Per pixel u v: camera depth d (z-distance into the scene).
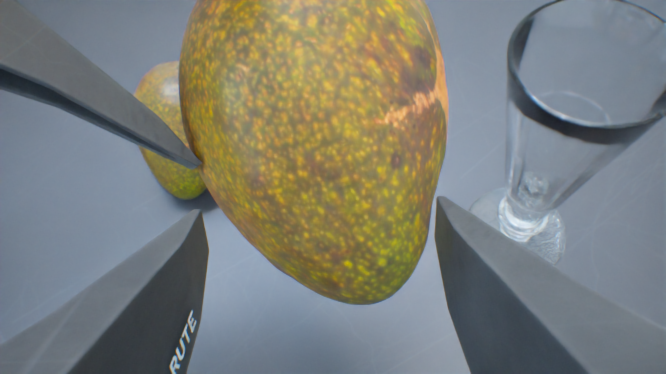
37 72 0.117
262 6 0.120
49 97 0.141
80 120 0.461
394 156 0.124
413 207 0.132
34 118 0.466
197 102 0.130
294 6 0.118
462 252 0.090
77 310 0.074
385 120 0.122
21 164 0.444
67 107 0.141
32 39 0.116
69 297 0.384
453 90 0.440
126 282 0.081
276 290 0.372
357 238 0.128
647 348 0.061
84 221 0.413
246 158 0.123
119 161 0.436
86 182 0.430
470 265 0.088
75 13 0.525
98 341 0.068
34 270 0.396
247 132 0.121
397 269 0.136
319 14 0.118
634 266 0.358
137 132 0.129
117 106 0.126
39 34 0.117
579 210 0.380
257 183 0.124
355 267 0.132
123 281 0.081
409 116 0.126
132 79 0.478
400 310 0.358
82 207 0.419
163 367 0.087
